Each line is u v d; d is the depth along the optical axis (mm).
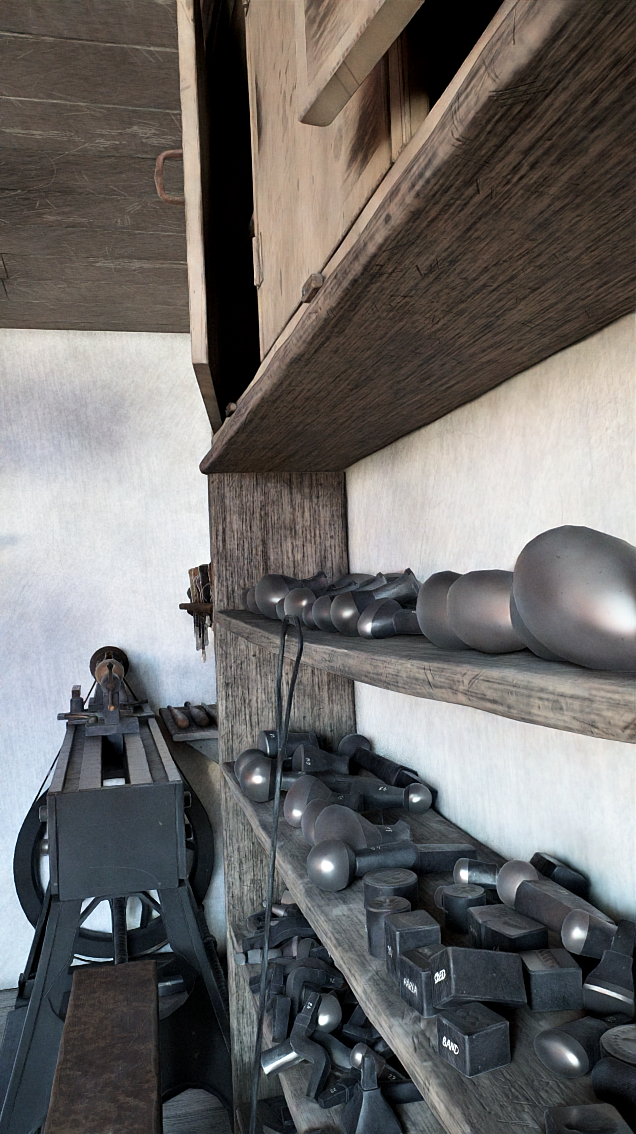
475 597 561
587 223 546
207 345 1052
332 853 908
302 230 818
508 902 772
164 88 1793
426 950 679
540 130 430
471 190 493
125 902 3142
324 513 1609
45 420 3323
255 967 1373
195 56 1061
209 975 1830
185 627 3417
